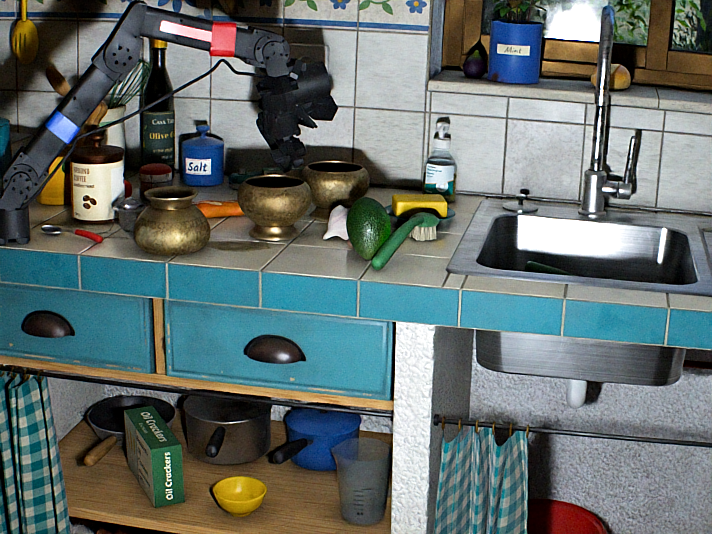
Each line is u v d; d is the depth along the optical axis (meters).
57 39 2.222
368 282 1.665
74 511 1.983
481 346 1.824
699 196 2.216
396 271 1.718
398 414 1.758
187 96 2.239
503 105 2.194
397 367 1.735
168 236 1.694
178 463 2.017
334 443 2.203
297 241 1.841
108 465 2.154
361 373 1.743
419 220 1.859
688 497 2.425
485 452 1.824
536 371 1.813
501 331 1.672
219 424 2.173
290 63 1.853
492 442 1.801
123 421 2.342
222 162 2.192
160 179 2.030
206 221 1.754
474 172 2.239
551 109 2.189
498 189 2.245
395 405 1.755
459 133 2.218
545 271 2.047
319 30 2.178
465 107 2.201
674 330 1.648
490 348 1.811
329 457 2.210
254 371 1.758
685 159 2.197
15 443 1.832
